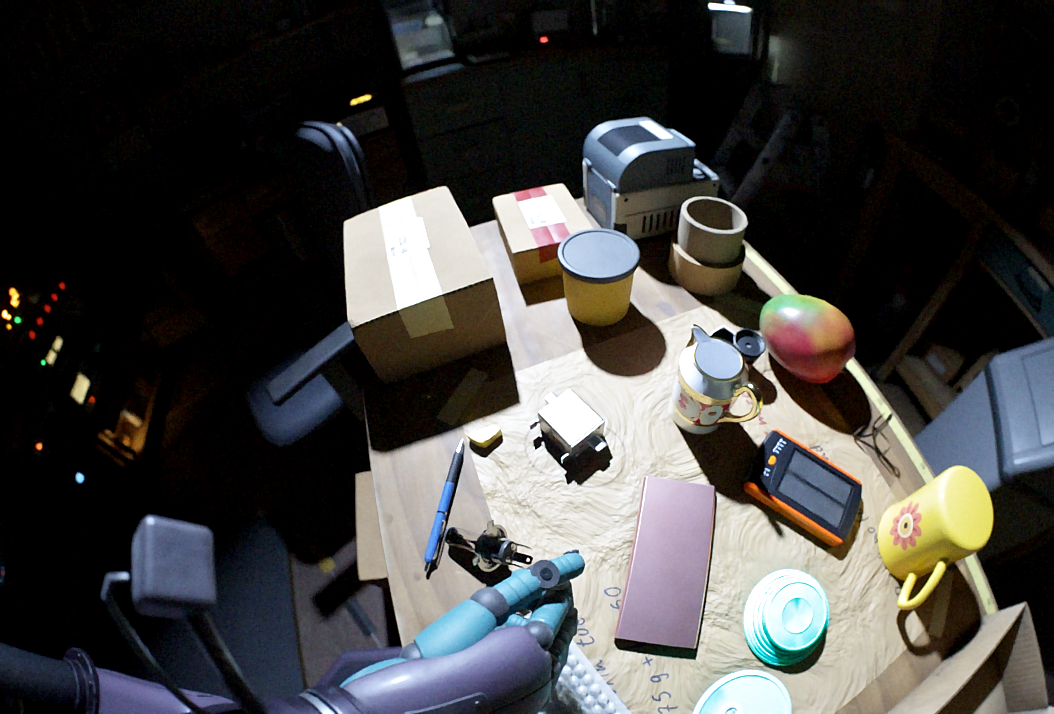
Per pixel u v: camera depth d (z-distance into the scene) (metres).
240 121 1.683
